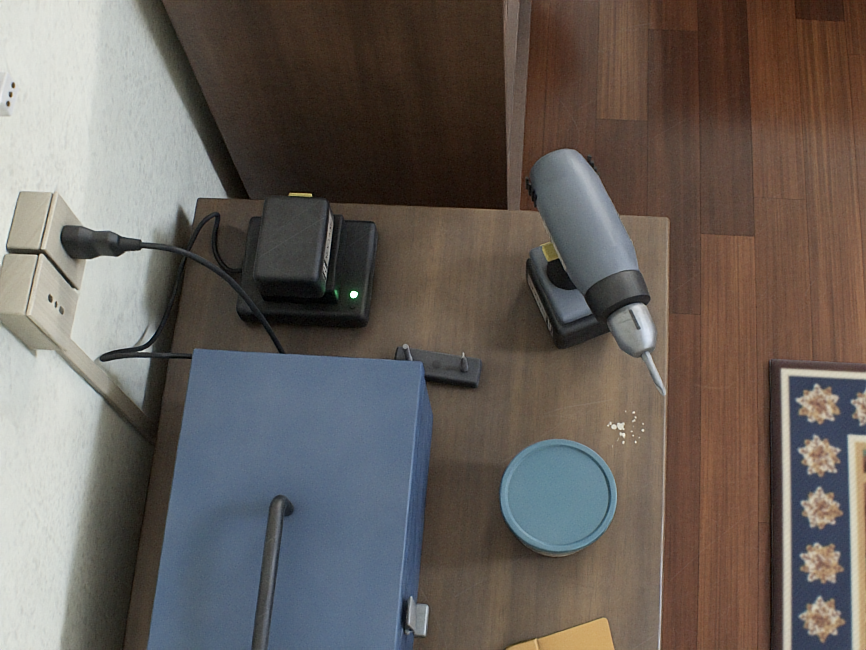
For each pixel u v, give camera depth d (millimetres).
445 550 1042
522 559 1034
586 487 992
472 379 1082
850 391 1834
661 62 2096
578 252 914
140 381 1120
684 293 1929
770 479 1804
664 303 1113
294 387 957
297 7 1029
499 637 1010
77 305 955
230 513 921
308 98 1170
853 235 1945
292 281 1035
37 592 898
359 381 954
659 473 1053
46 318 821
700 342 1895
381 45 1074
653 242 1137
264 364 966
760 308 1909
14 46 808
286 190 1363
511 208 1921
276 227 1051
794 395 1839
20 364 852
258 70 1129
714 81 2074
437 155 1257
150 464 1161
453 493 1060
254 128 1235
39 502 896
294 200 1060
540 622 1012
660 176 2011
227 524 918
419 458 975
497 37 1047
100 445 1022
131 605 1043
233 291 1150
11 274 807
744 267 1938
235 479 931
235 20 1054
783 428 1820
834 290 1911
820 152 2007
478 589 1027
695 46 2104
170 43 1148
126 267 1065
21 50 820
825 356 1871
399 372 955
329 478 926
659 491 1047
